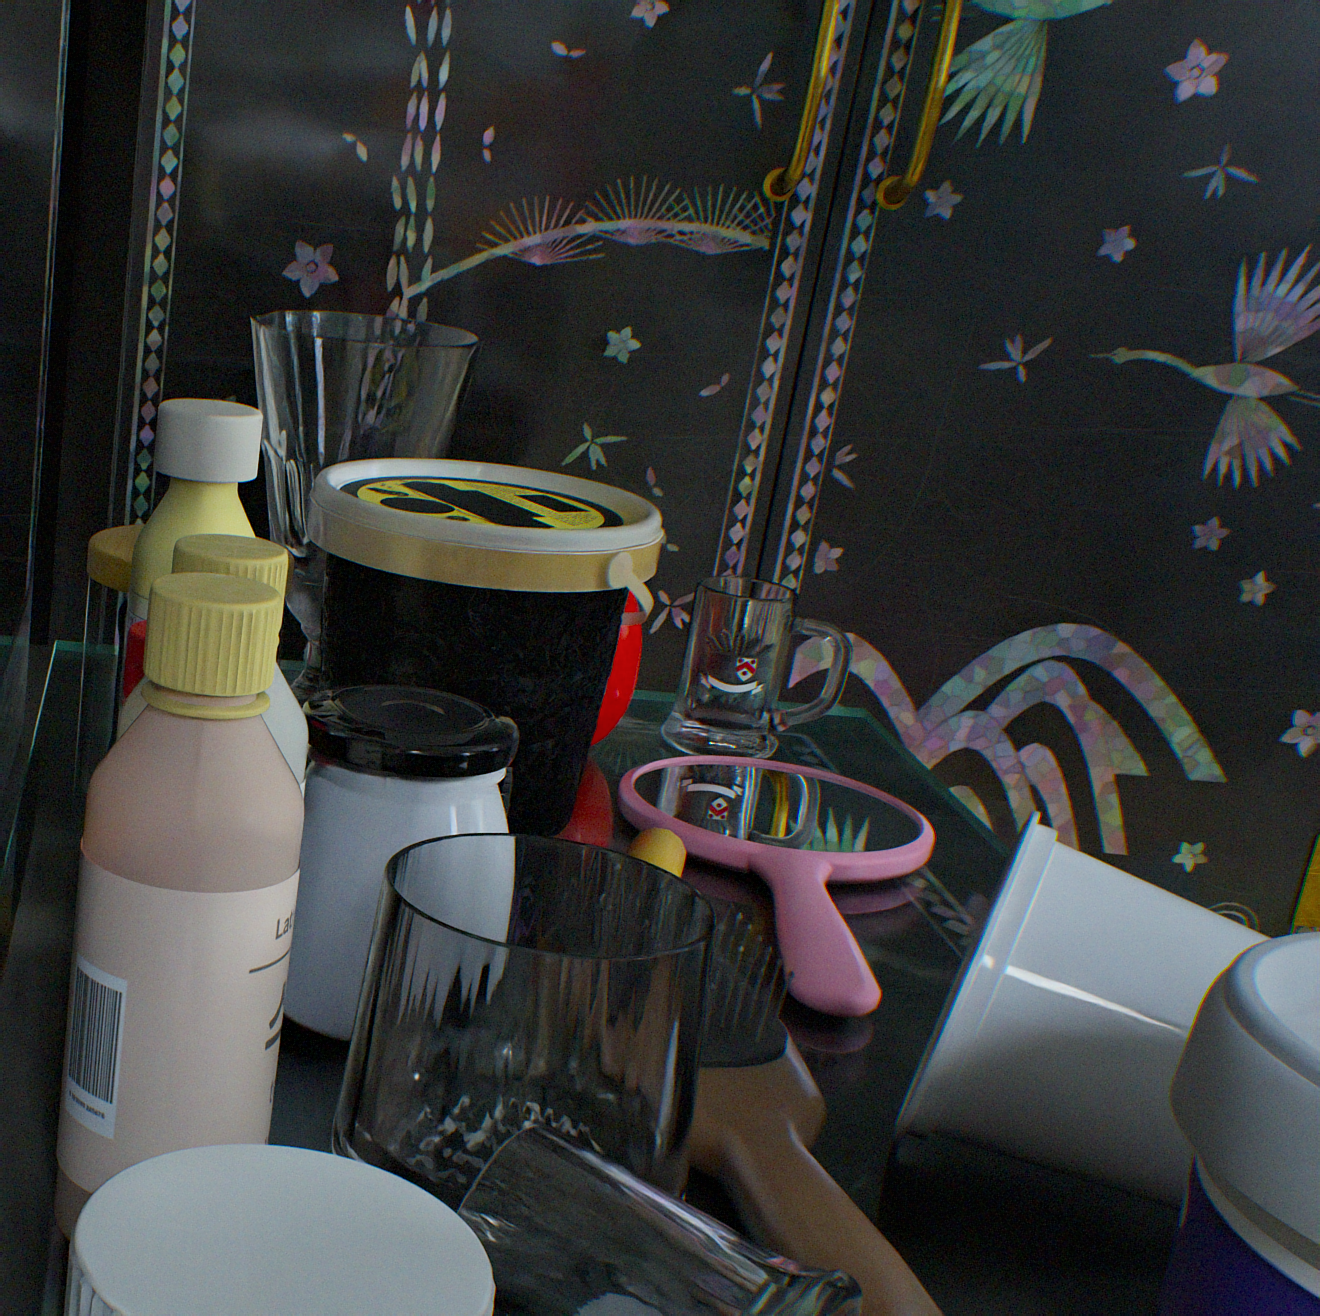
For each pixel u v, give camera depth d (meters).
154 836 0.493
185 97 1.371
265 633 0.443
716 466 1.451
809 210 1.394
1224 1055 0.366
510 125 1.376
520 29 1.357
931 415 1.439
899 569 1.476
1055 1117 0.532
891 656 1.497
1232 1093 0.362
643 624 1.489
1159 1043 0.519
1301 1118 0.347
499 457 1.449
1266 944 0.395
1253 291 1.412
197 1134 0.468
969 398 1.436
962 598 1.483
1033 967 0.527
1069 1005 0.524
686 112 1.374
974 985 0.527
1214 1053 0.369
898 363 1.428
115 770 0.480
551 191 1.390
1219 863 1.550
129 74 1.992
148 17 1.373
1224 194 1.392
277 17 1.354
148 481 1.455
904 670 1.500
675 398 1.435
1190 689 1.505
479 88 1.369
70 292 2.031
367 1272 0.377
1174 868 1.551
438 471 0.806
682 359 1.427
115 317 2.067
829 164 1.384
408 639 0.726
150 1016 0.458
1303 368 1.429
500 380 1.431
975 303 1.414
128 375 1.431
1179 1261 0.390
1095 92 1.370
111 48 1.984
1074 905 0.533
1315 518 1.463
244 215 1.395
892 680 1.503
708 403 1.437
